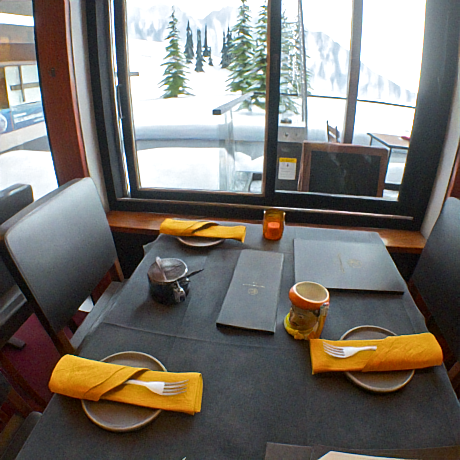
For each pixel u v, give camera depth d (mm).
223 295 698
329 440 372
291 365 512
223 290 715
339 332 580
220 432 395
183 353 540
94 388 414
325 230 983
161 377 458
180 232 909
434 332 1326
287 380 482
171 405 410
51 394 1085
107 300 1058
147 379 452
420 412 388
